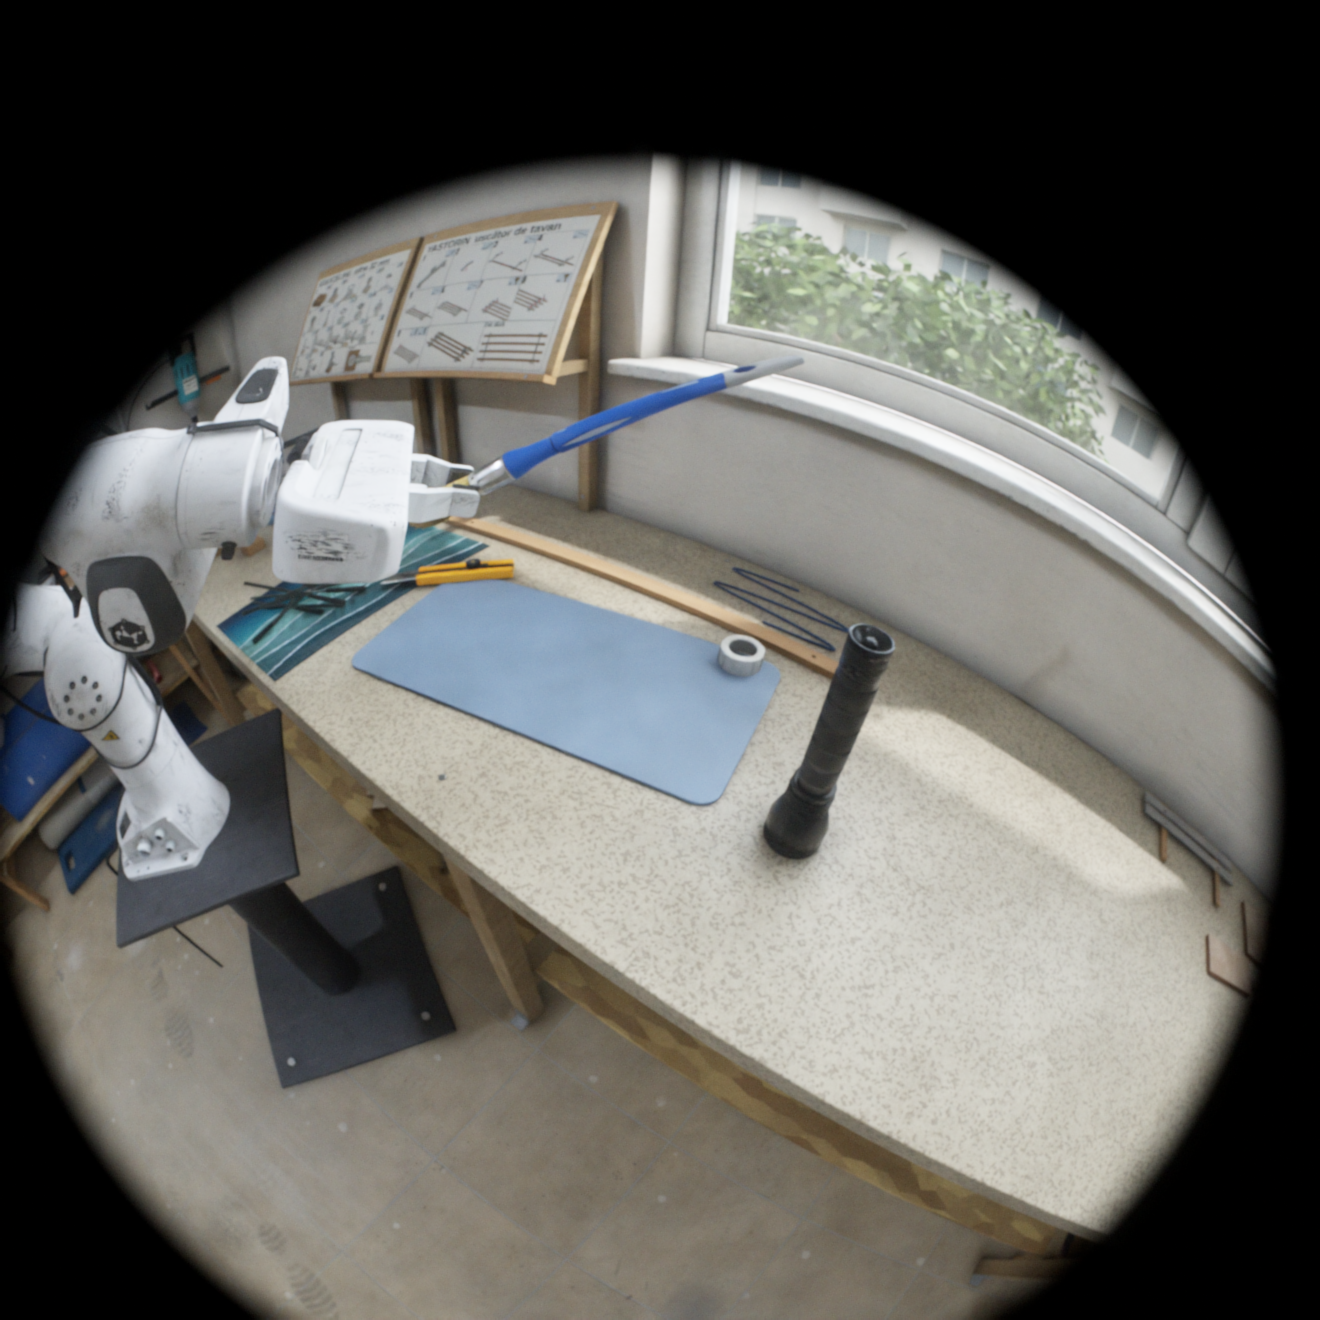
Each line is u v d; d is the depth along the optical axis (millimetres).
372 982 1169
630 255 548
